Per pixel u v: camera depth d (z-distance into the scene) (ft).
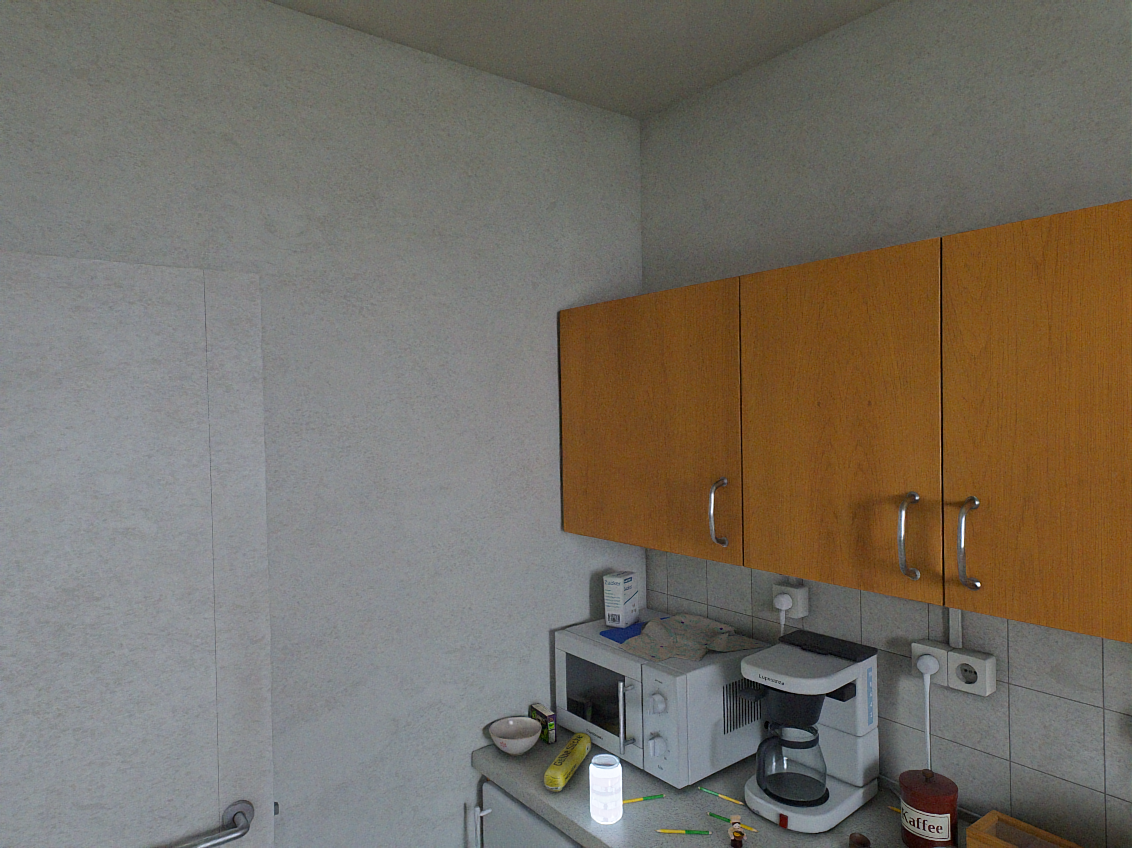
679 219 6.771
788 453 4.654
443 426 5.832
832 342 4.391
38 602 3.725
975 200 4.774
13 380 3.658
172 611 4.073
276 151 5.028
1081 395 3.417
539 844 5.298
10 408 3.652
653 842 4.715
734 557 5.019
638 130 7.128
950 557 3.897
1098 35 4.249
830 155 5.563
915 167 5.068
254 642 4.326
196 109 4.724
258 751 4.347
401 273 5.600
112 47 4.445
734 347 4.962
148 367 3.995
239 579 4.273
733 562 5.027
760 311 4.788
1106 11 4.218
